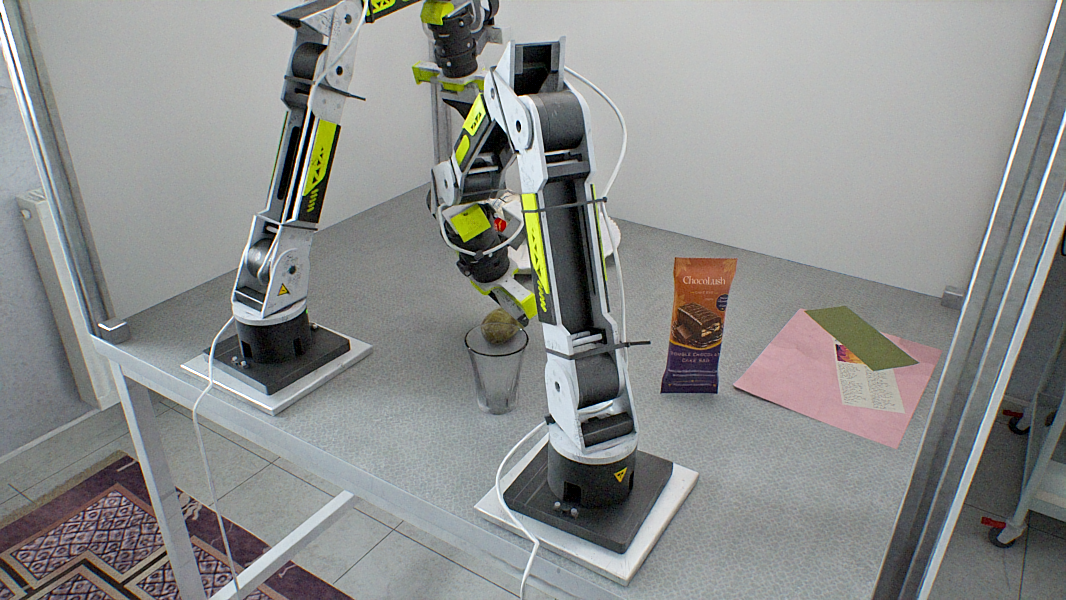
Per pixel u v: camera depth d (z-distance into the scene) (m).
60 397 2.119
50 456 2.130
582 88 1.490
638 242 1.466
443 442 0.941
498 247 1.018
